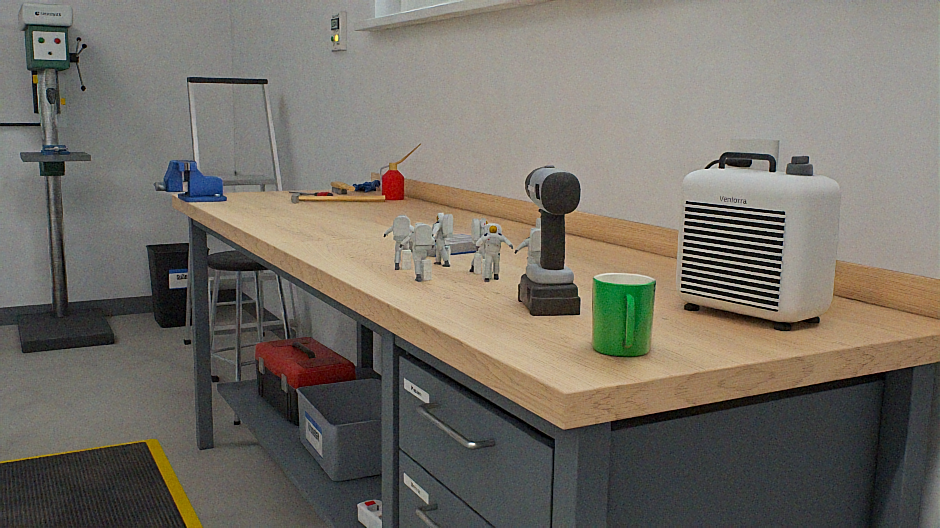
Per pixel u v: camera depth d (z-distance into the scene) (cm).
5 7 470.7
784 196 128.0
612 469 118.2
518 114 250.2
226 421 350.5
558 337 126.2
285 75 437.8
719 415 125.7
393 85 324.4
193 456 315.5
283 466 252.6
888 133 148.4
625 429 118.2
